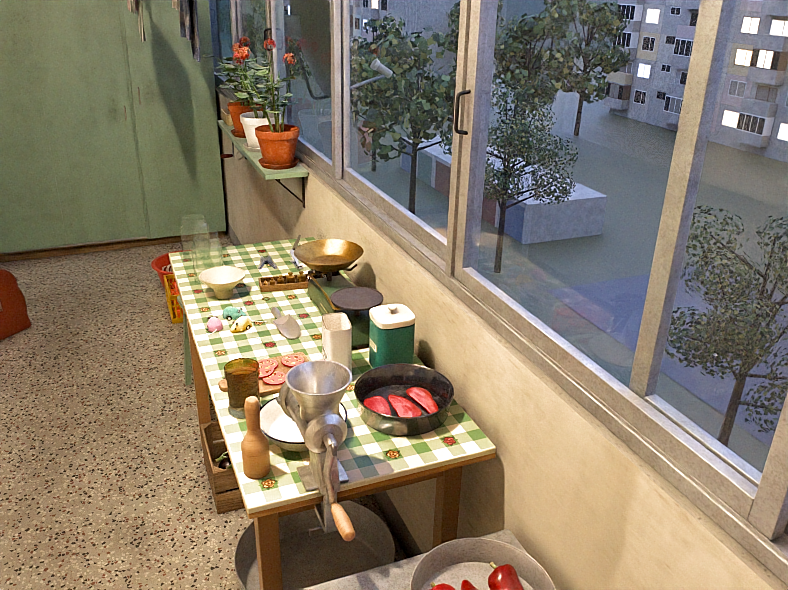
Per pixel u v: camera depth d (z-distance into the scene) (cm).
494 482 158.2
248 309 208.8
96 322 366.9
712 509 99.1
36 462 261.5
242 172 404.5
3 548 221.9
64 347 341.9
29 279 415.6
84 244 448.3
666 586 107.6
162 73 426.7
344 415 152.7
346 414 152.4
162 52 422.0
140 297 396.2
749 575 91.6
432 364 182.2
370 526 224.9
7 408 293.2
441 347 175.3
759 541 91.8
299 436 151.8
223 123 350.3
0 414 289.1
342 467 141.6
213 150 457.0
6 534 227.5
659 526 107.3
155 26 414.9
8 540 225.1
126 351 339.8
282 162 270.0
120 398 302.4
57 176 427.9
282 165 268.6
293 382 133.1
